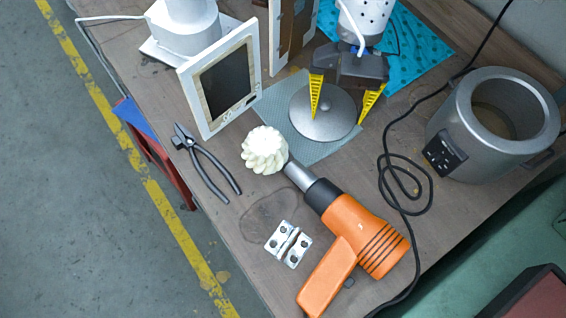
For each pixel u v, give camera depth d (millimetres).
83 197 1513
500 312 560
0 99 1701
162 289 1372
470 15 783
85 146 1609
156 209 1498
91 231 1456
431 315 613
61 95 1716
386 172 719
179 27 745
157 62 819
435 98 793
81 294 1359
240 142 741
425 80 812
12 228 1455
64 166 1569
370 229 590
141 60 821
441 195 701
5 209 1487
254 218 677
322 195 632
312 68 647
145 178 1552
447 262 759
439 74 819
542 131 591
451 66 829
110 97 1715
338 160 728
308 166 721
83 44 1842
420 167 718
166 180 1550
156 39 821
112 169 1567
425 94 796
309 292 588
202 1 722
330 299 583
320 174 715
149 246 1436
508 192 706
